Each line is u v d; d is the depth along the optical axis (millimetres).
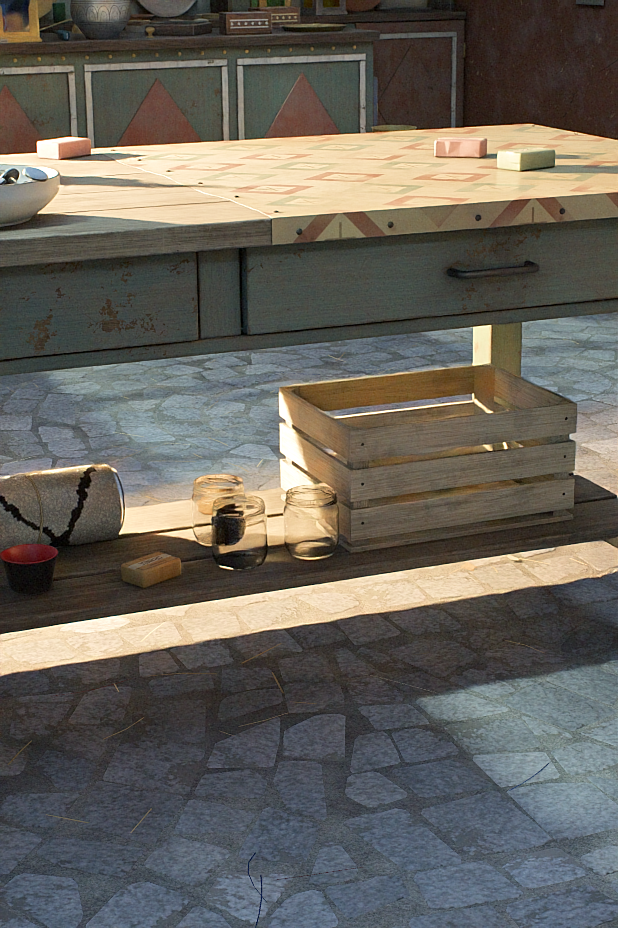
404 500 2960
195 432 4150
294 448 2911
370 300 2383
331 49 5677
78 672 2806
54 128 5402
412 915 2104
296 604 3082
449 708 2658
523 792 2398
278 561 2703
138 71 5455
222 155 2879
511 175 2604
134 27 5776
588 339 5047
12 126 5347
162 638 2937
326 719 2628
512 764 2478
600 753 2508
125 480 3793
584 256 2494
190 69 5516
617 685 2736
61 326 2227
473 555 2752
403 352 4912
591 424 4176
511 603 3074
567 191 2439
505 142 3010
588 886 2160
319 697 2705
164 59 5476
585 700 2683
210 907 2127
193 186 2529
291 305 2341
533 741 2547
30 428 4197
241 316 2360
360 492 2713
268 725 2608
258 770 2473
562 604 3077
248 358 4875
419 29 7402
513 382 2997
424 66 7456
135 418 4272
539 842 2266
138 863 2229
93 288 2230
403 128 5564
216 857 2239
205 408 4356
